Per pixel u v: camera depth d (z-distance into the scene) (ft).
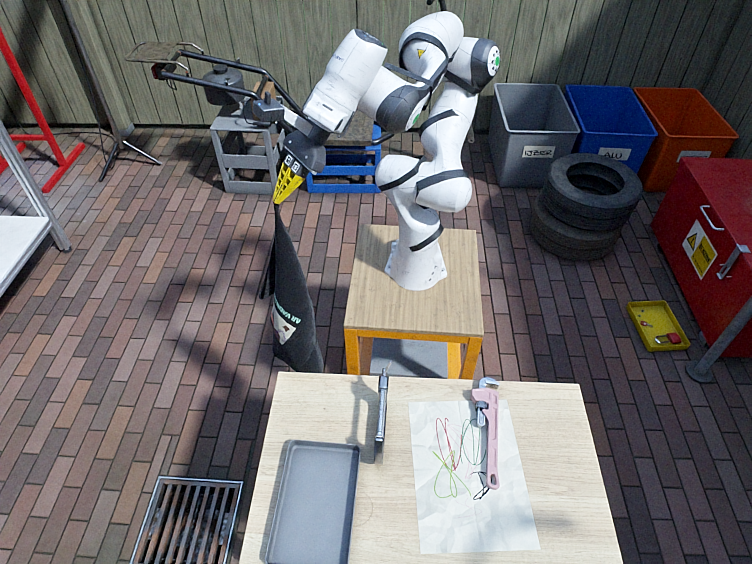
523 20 8.885
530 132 8.373
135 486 5.598
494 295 7.481
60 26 9.394
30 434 6.047
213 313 7.311
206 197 9.185
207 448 5.901
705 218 6.839
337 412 3.962
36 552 5.137
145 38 9.495
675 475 5.599
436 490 3.533
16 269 7.068
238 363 6.738
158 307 7.403
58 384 6.512
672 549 5.072
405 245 4.637
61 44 9.645
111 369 6.665
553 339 6.920
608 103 9.682
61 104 10.587
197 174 9.683
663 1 8.502
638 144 8.432
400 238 4.664
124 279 7.794
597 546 3.263
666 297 7.412
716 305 6.538
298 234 8.459
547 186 7.637
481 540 3.303
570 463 3.652
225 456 5.834
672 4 8.525
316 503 3.478
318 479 3.593
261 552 3.270
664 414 6.117
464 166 9.754
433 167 4.122
